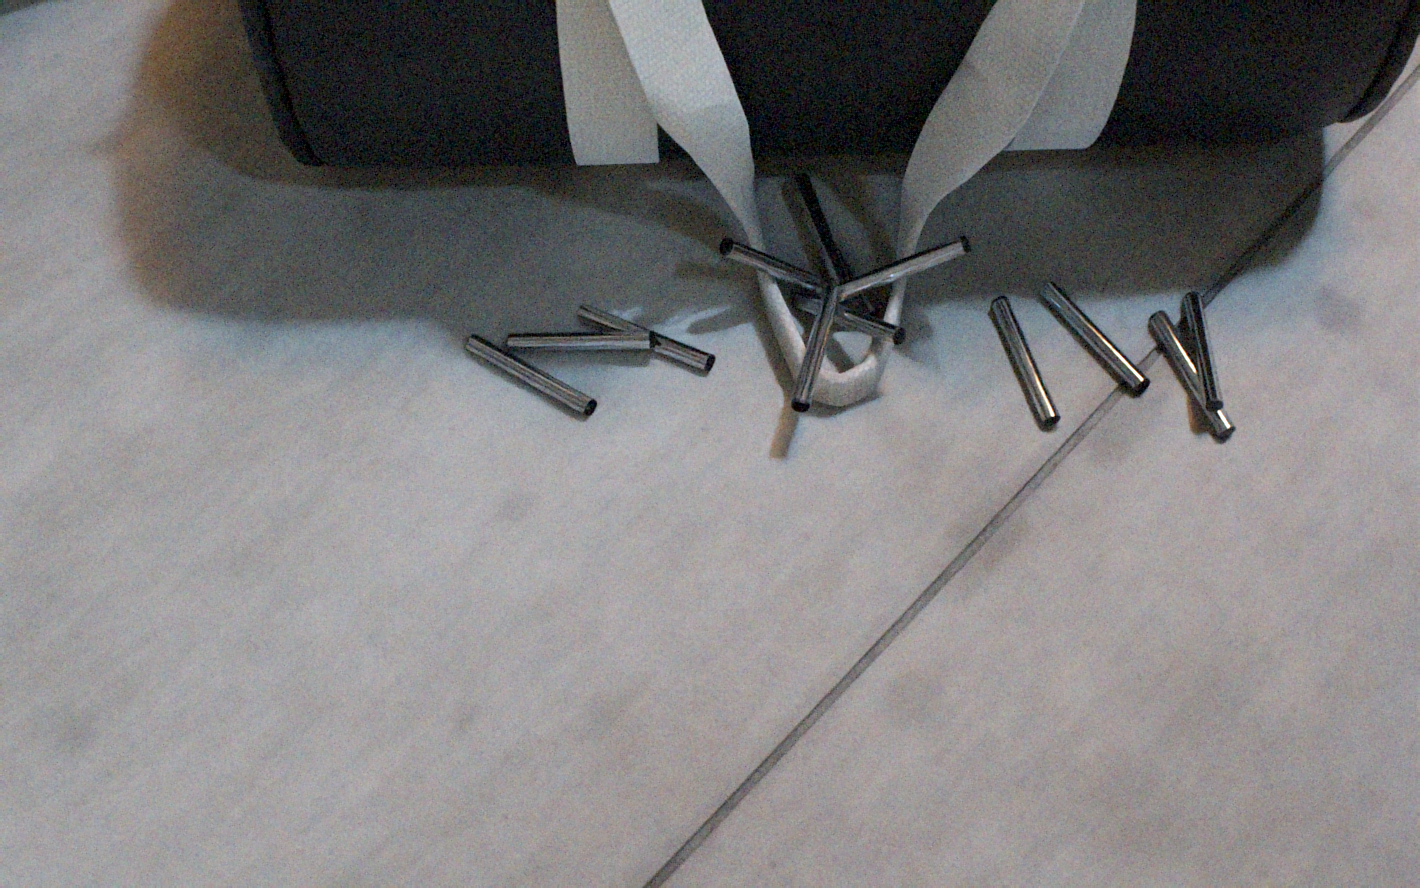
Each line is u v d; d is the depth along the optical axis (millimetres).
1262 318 823
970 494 779
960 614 752
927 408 800
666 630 748
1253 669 740
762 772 721
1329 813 710
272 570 762
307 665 741
